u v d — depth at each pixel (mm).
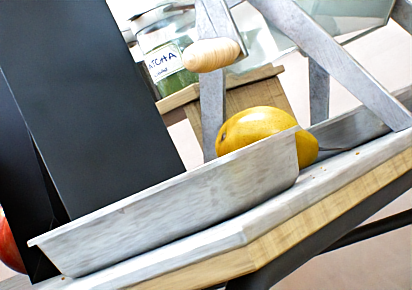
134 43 1083
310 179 600
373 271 1216
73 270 598
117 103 809
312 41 744
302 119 1226
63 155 760
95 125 788
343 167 580
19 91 756
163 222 556
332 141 779
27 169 800
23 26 779
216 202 539
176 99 956
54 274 785
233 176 540
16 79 758
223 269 478
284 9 750
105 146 787
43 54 781
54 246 596
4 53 760
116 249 577
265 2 758
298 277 1275
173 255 492
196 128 955
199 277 487
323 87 984
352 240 1045
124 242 573
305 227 518
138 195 550
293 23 749
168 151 825
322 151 787
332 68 739
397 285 1204
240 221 493
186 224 550
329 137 779
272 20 758
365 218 695
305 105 1221
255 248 473
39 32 786
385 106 723
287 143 601
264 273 558
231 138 706
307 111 1221
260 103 1052
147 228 562
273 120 707
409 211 1006
